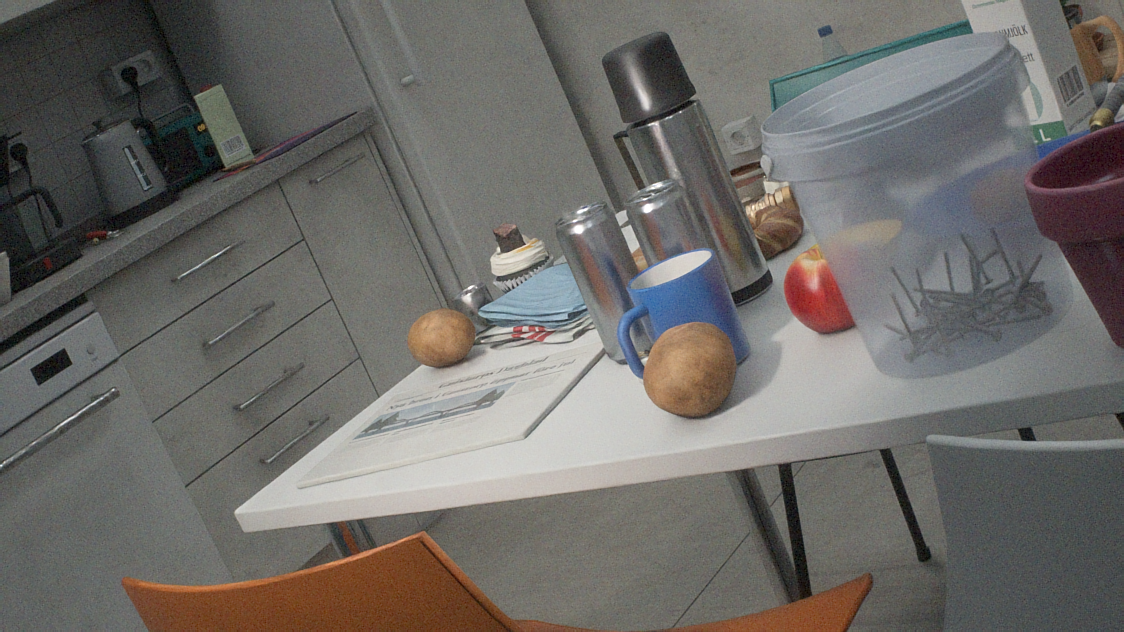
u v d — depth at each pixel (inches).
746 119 150.25
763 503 82.82
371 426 62.03
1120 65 60.99
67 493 106.14
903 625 87.62
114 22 144.61
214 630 44.19
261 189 126.69
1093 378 37.91
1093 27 60.95
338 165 134.02
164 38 149.68
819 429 42.97
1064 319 42.41
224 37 143.09
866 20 140.01
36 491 104.14
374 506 54.79
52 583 103.79
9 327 104.11
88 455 108.11
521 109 148.43
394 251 137.65
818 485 111.36
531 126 149.17
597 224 54.71
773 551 83.34
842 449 42.81
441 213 138.19
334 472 58.06
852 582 55.60
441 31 141.29
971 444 30.81
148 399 114.43
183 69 148.02
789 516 77.32
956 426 40.45
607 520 122.26
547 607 111.39
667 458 46.42
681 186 53.91
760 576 101.69
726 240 56.48
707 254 51.67
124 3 145.89
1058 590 31.37
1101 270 37.15
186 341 118.16
